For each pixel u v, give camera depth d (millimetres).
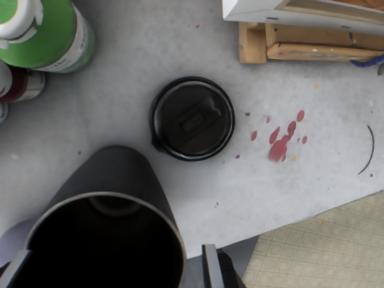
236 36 296
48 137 201
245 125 329
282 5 196
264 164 358
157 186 186
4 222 183
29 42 104
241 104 320
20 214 193
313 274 1419
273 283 1275
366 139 457
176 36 257
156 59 250
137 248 205
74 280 143
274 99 345
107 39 216
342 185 448
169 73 262
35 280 90
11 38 87
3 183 179
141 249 203
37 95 183
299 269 1354
